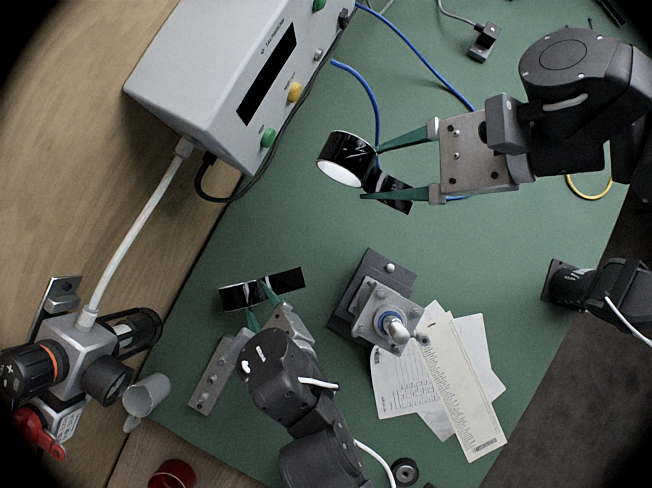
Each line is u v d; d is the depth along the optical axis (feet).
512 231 1.822
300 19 0.914
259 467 1.770
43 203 0.728
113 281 1.193
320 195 1.826
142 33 0.750
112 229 1.046
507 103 0.668
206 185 1.539
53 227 0.795
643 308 1.212
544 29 1.869
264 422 1.780
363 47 1.858
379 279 1.712
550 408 4.527
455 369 1.788
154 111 0.861
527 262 1.816
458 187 0.962
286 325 1.292
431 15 1.868
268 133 1.129
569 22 1.872
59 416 0.846
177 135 1.129
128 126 0.884
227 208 1.823
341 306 1.707
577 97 0.579
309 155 1.834
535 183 1.832
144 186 1.100
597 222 1.825
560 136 0.732
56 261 0.860
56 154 0.699
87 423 1.484
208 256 1.813
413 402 1.783
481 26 1.727
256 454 1.773
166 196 1.265
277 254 1.814
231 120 0.872
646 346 4.560
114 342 0.978
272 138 1.167
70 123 0.695
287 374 0.887
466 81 1.853
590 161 0.730
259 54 0.818
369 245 1.817
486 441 1.776
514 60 1.859
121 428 1.996
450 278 1.812
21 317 0.804
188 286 1.807
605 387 4.537
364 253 1.815
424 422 1.782
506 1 1.874
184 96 0.779
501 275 1.813
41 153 0.657
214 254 1.813
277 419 0.908
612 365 4.550
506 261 1.816
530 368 1.794
